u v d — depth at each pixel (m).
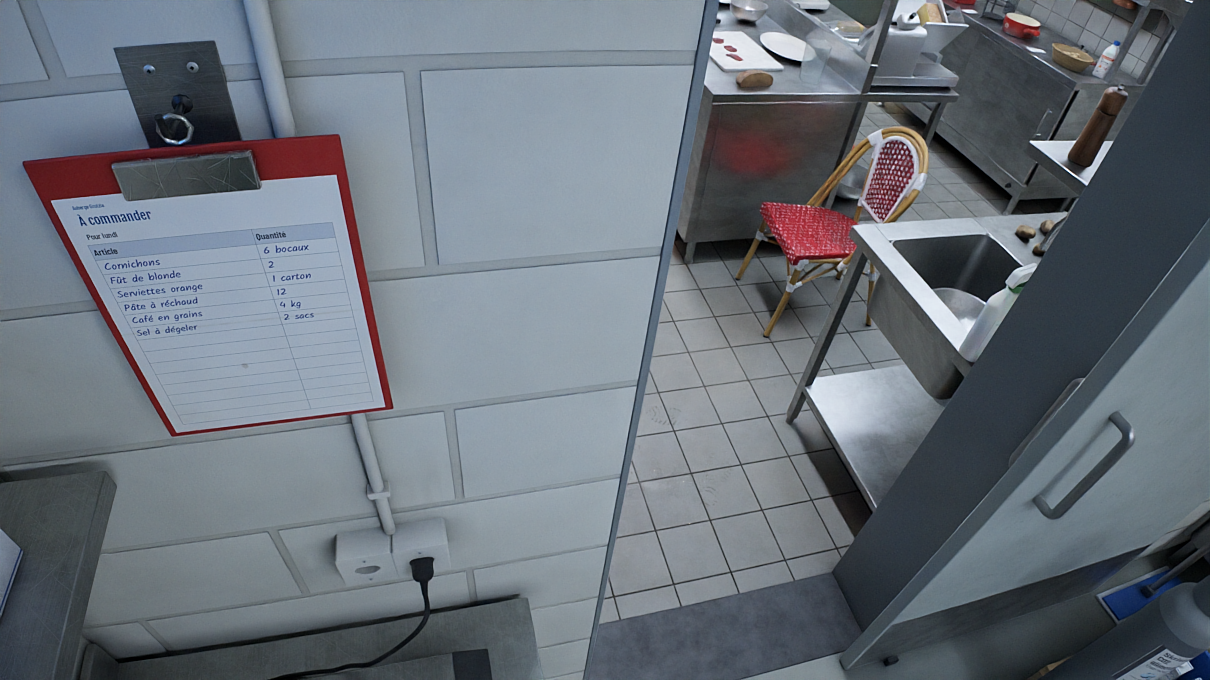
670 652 1.962
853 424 2.364
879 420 2.387
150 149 0.452
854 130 2.983
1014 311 1.356
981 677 1.963
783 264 3.407
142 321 0.548
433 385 0.741
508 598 1.161
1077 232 1.186
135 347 0.565
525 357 0.745
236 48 0.451
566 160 0.584
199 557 0.863
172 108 0.466
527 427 0.834
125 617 0.925
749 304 3.157
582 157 0.585
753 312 3.119
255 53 0.448
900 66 2.834
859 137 4.569
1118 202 1.097
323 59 0.475
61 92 0.439
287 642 1.037
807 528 2.309
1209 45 0.903
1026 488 1.267
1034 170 3.725
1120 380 1.042
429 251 0.618
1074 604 2.157
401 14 0.465
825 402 2.429
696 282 3.242
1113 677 1.424
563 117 0.554
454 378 0.741
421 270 0.631
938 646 2.029
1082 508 1.466
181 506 0.781
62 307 0.557
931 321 1.763
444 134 0.539
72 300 0.553
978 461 1.502
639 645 1.971
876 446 2.299
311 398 0.662
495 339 0.715
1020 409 1.368
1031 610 2.085
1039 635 2.071
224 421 0.654
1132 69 3.534
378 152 0.535
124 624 0.938
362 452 0.769
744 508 2.349
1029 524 1.434
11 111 0.435
